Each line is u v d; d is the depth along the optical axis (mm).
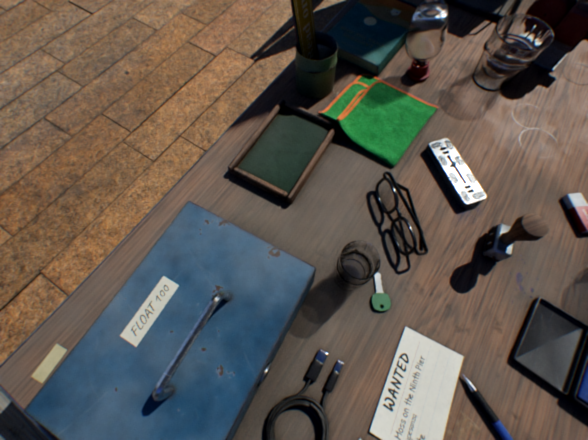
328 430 332
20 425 446
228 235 347
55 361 372
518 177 478
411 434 337
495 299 400
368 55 564
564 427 342
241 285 323
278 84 567
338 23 603
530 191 468
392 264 421
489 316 391
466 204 443
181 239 345
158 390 252
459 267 418
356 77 574
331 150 503
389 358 371
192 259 335
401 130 510
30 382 364
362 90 551
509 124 523
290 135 508
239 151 503
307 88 531
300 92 552
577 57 589
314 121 521
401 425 341
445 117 531
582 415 347
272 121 522
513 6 657
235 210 458
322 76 505
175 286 322
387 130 511
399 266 420
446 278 412
